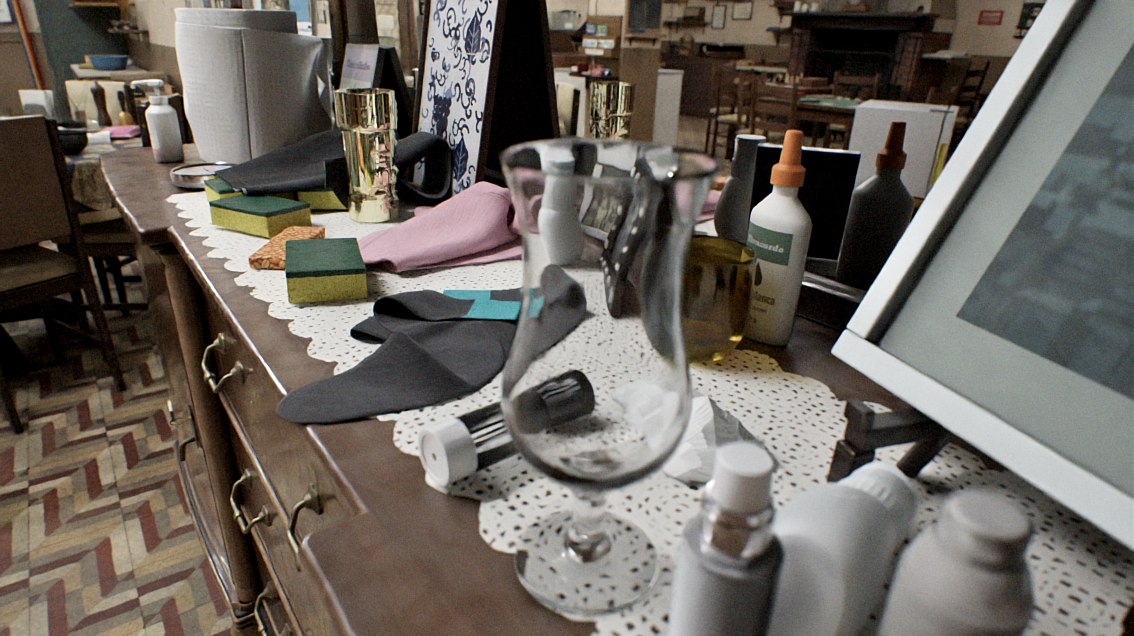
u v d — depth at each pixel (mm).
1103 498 282
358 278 619
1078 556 336
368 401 453
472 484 378
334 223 867
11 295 1989
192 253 743
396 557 326
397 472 389
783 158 515
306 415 438
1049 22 370
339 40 1364
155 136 1187
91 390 2291
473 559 327
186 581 1521
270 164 997
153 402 2230
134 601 1463
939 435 376
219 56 1093
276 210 791
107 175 1103
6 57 6025
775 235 525
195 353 923
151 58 4310
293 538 543
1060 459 301
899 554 336
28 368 2422
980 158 384
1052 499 378
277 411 446
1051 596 313
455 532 344
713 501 224
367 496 368
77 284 2143
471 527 348
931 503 373
